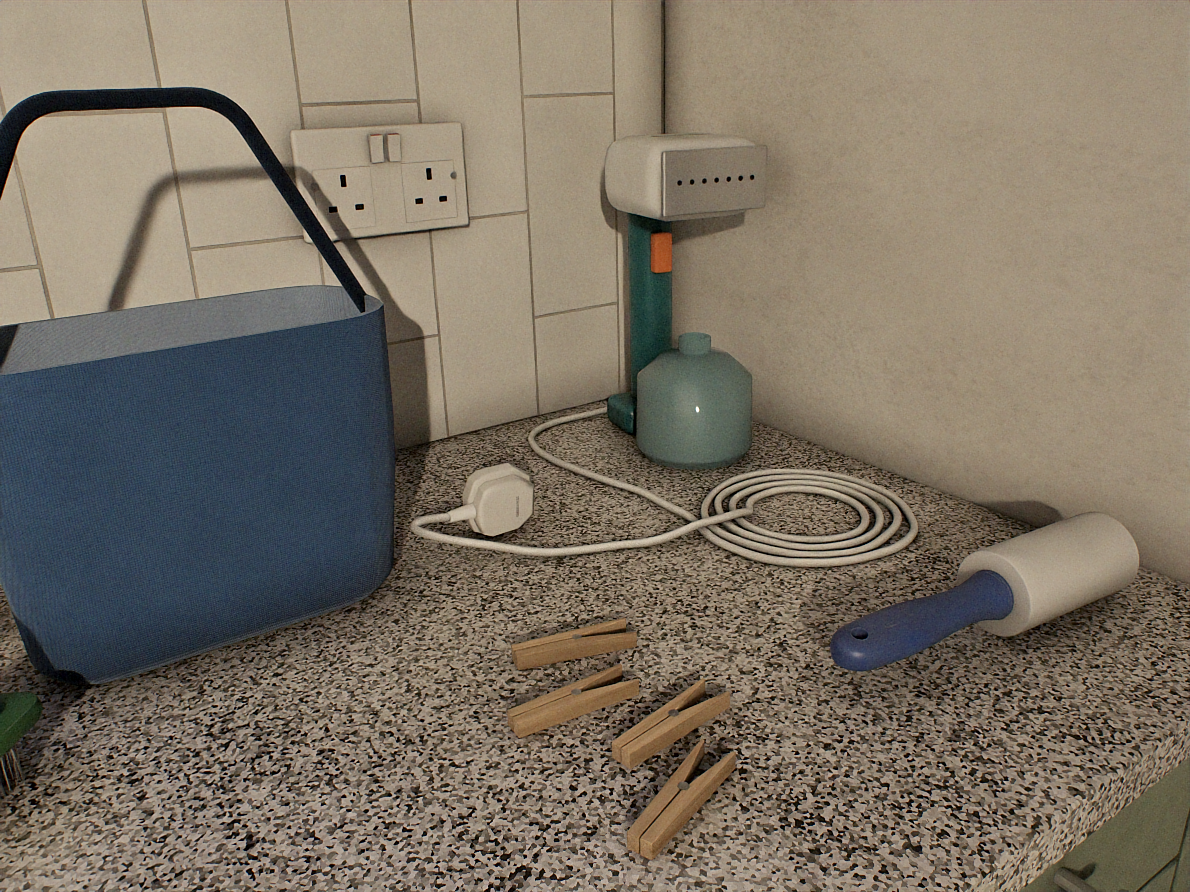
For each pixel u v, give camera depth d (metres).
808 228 0.815
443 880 0.400
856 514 0.720
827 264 0.807
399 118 0.786
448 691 0.524
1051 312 0.651
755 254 0.875
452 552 0.679
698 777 0.440
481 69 0.814
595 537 0.695
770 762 0.463
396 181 0.782
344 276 0.586
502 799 0.444
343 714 0.507
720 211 0.754
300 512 0.562
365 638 0.577
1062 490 0.674
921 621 0.514
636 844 0.409
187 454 0.510
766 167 0.840
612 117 0.901
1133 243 0.596
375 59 0.761
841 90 0.754
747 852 0.410
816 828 0.422
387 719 0.502
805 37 0.772
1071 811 0.430
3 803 0.450
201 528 0.529
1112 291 0.614
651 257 0.845
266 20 0.708
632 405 0.884
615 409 0.899
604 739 0.482
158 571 0.524
